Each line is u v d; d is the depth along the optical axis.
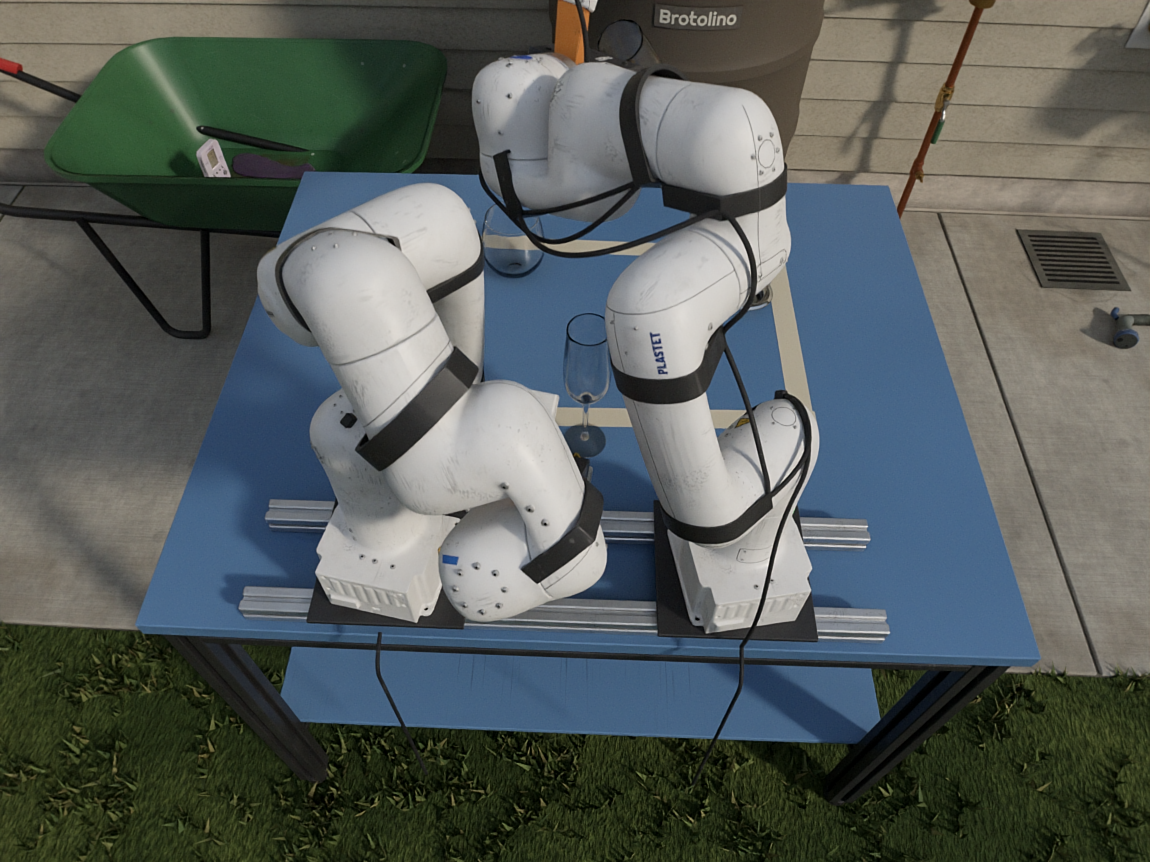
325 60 2.120
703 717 1.396
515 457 0.539
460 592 0.591
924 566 1.003
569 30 0.757
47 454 2.018
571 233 1.380
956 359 2.204
